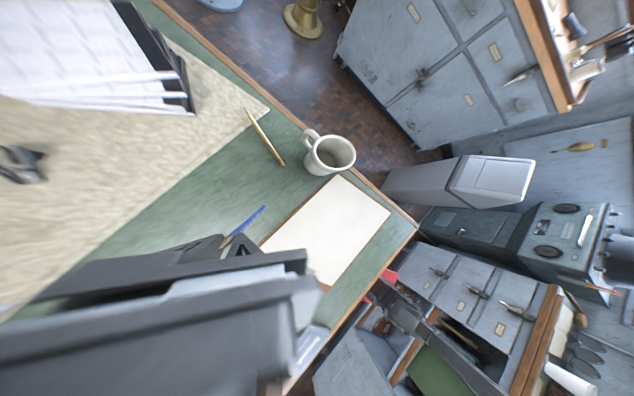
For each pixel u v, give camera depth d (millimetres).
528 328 729
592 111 946
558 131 1076
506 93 862
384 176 1473
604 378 716
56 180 193
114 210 212
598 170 964
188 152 241
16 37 152
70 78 163
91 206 204
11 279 181
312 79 1201
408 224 424
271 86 1089
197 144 245
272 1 1089
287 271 72
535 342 675
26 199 184
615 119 864
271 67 1089
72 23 162
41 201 188
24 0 153
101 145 207
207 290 52
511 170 771
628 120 836
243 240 103
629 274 716
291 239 300
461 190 821
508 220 1143
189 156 242
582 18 769
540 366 627
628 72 790
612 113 898
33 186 186
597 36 777
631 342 743
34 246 187
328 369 1089
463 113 1065
